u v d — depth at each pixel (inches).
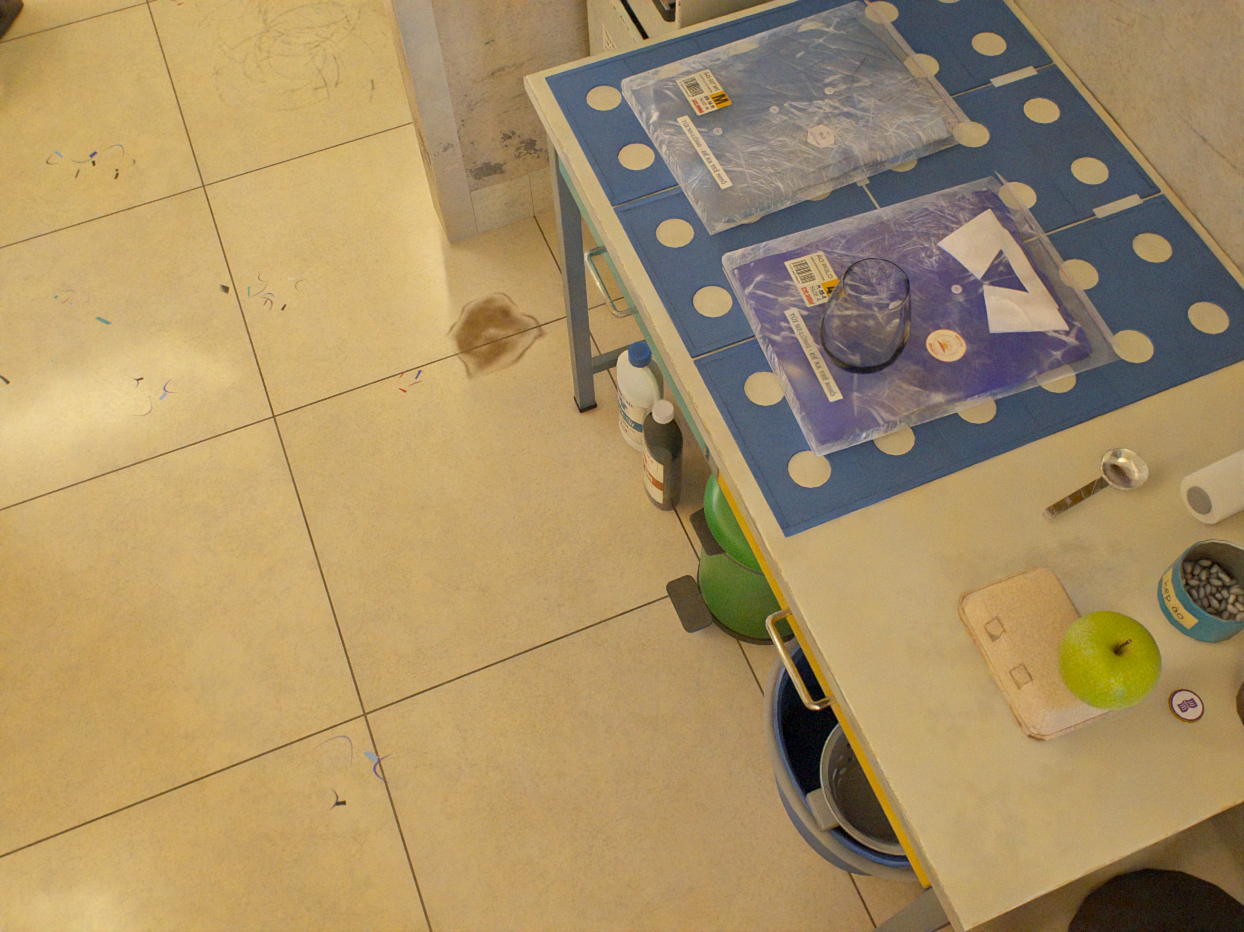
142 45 101.30
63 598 76.37
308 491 79.89
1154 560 44.03
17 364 85.37
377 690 73.01
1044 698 38.73
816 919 66.10
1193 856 67.40
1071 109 55.10
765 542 44.72
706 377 48.14
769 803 69.25
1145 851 67.58
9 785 70.53
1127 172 53.16
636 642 74.24
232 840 68.75
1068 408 47.18
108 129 96.56
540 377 84.05
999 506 45.23
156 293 88.29
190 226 91.40
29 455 81.63
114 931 66.42
